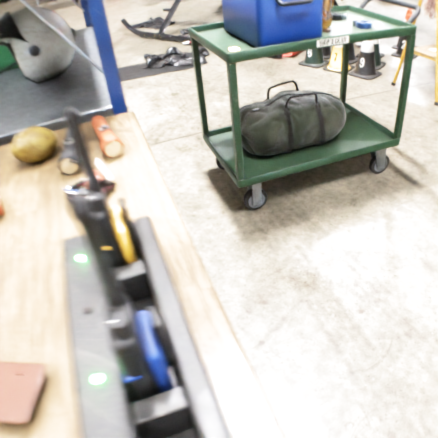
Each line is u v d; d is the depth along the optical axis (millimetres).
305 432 1218
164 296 422
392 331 1476
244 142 2083
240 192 2258
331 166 2388
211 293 501
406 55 1830
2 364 419
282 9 1547
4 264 574
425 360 1364
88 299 426
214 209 2158
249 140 2043
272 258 1839
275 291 1688
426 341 1424
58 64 1209
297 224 2006
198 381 343
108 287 307
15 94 1190
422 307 1545
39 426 378
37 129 781
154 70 4085
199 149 2680
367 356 1407
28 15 1116
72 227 629
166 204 654
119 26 6151
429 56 2861
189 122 3020
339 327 1518
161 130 2958
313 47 1628
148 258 469
